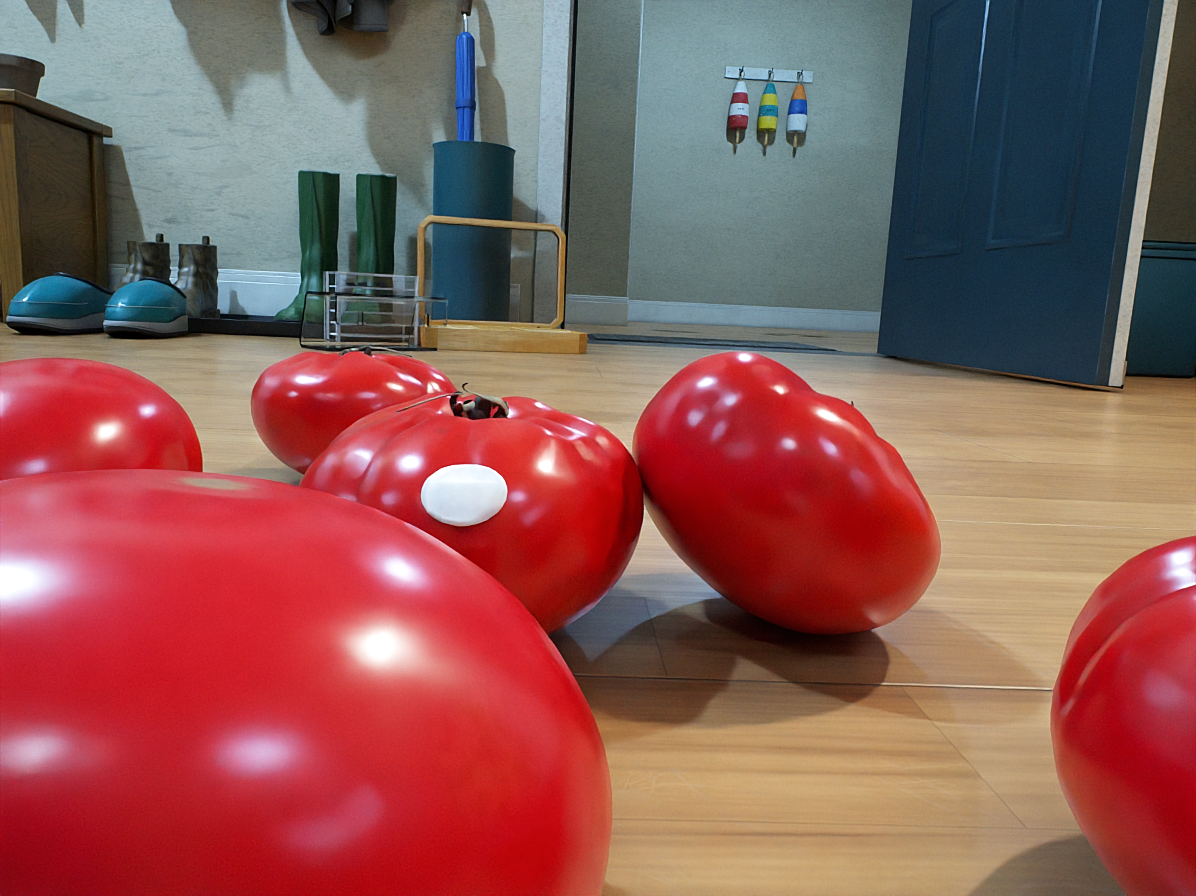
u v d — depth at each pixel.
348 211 2.111
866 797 0.178
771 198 5.663
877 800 0.177
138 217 2.095
